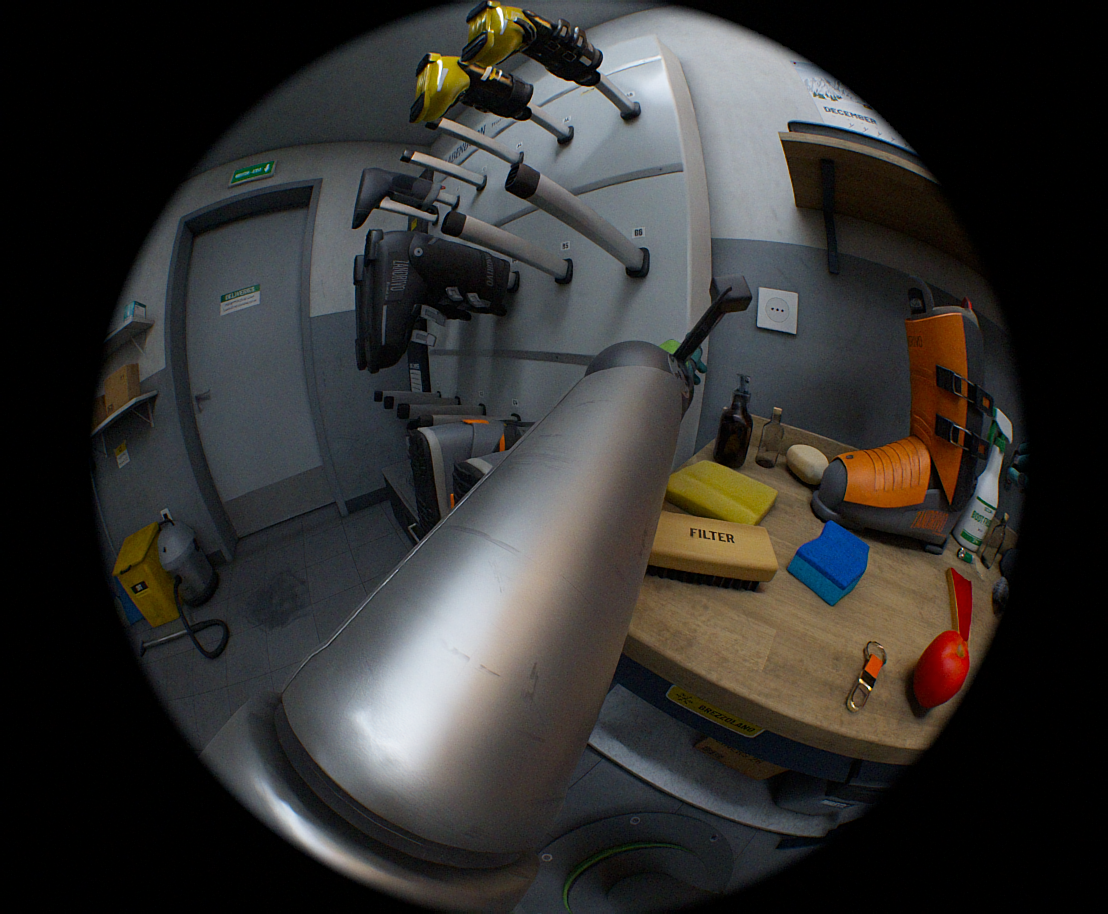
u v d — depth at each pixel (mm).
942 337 92
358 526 1502
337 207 902
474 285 573
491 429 543
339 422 1427
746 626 168
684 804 343
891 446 212
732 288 153
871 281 245
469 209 741
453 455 486
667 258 419
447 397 1170
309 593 971
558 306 628
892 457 198
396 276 451
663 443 114
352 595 1033
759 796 215
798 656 131
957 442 101
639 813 329
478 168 647
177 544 487
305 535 1341
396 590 50
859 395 344
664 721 492
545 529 64
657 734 461
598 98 308
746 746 150
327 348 1239
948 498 121
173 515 582
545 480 76
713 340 541
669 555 209
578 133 395
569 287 589
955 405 97
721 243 443
